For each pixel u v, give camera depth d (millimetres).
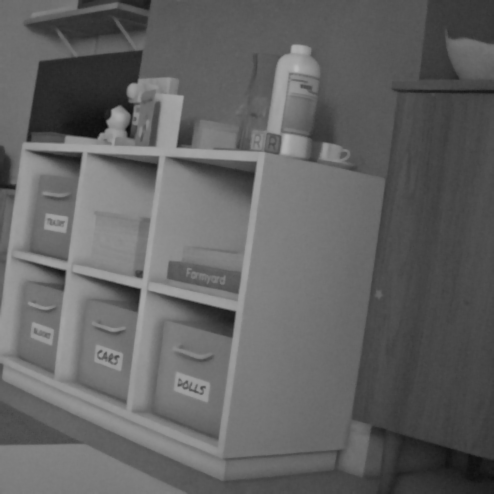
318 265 1900
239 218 2154
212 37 2499
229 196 2128
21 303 2488
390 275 1823
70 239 2325
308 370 1913
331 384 1962
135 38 3295
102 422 2119
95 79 3139
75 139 2306
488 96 1689
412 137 1812
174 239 2042
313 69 1834
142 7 3021
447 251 1729
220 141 2086
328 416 1967
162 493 1653
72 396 2217
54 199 2399
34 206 2486
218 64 2469
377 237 2007
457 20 2055
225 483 1801
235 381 1789
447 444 1685
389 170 1847
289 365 1877
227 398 1792
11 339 2478
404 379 1773
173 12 2637
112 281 2107
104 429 2108
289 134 1826
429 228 1764
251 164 1895
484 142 1688
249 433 1826
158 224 2011
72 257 2230
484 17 2121
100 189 2262
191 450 1886
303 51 1849
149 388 2037
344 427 2003
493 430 1617
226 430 1787
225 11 2470
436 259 1746
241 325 1784
